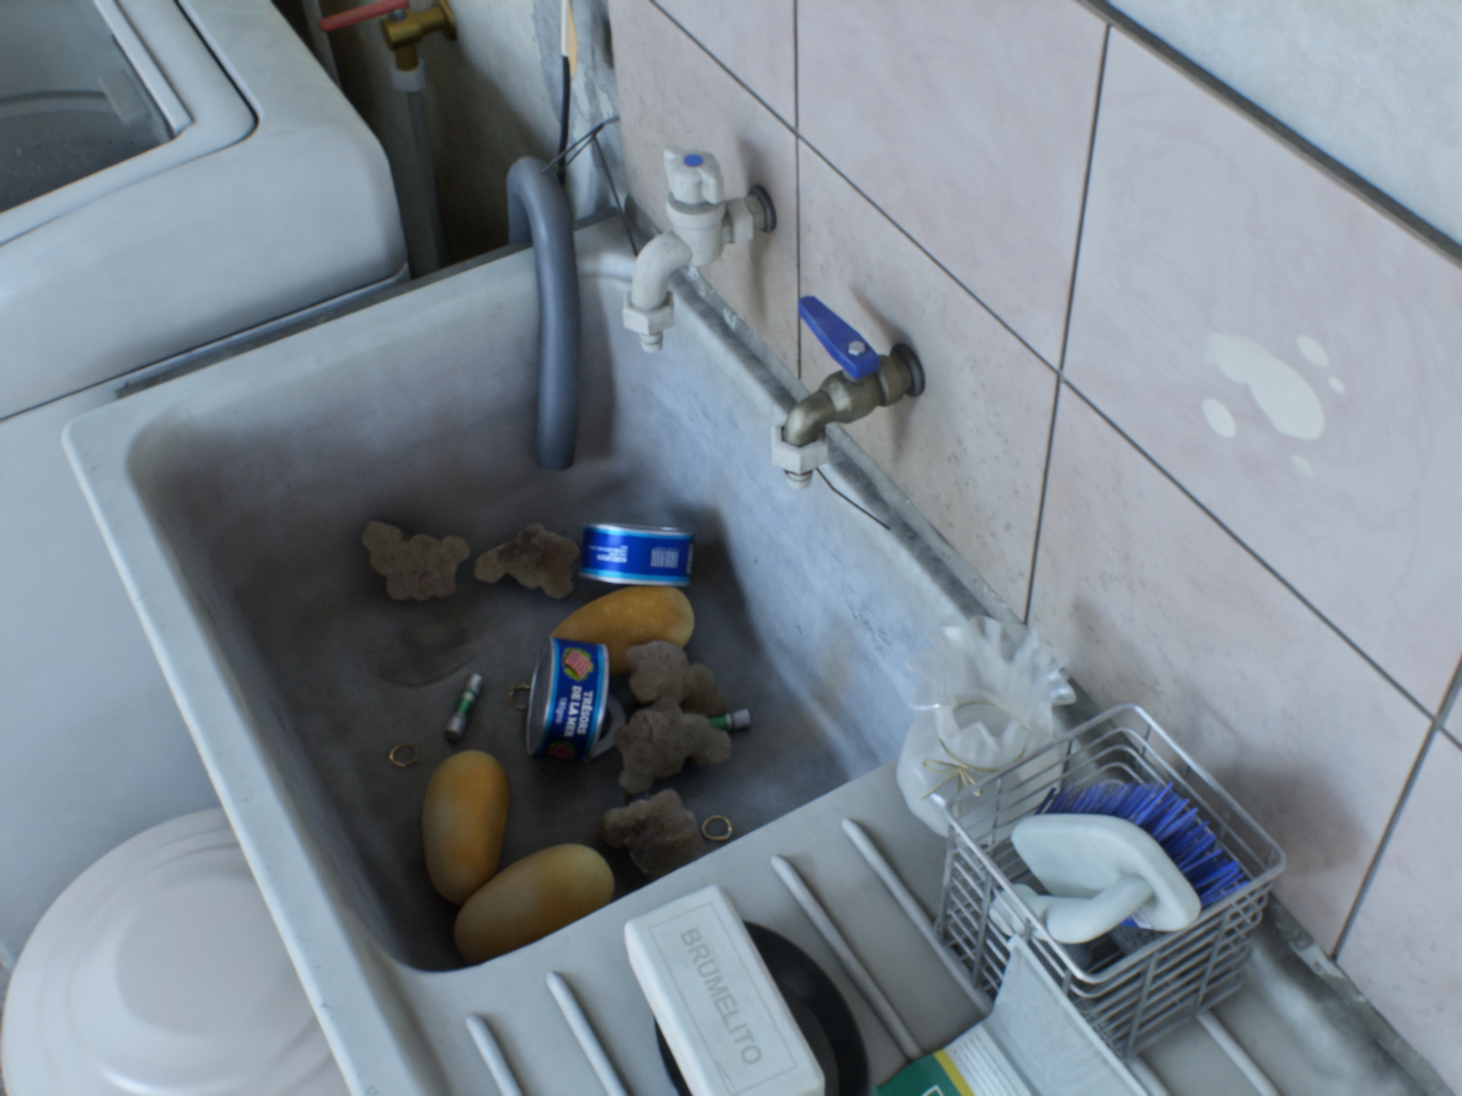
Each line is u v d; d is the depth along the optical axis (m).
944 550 1.091
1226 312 0.747
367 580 1.350
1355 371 0.689
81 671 1.480
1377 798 0.790
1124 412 0.849
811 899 0.941
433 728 1.254
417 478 1.344
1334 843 0.836
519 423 1.366
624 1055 0.889
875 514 1.126
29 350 1.254
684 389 1.308
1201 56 0.713
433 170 1.728
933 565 1.093
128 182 1.260
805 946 0.928
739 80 1.096
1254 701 0.849
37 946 1.299
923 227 0.954
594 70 1.341
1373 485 0.706
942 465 1.051
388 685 1.282
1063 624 0.994
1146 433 0.839
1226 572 0.826
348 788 1.217
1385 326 0.663
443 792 1.146
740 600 1.312
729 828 1.182
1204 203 0.730
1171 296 0.777
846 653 1.197
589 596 1.335
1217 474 0.800
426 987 0.921
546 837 1.186
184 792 1.643
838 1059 0.871
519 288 1.312
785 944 0.902
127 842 1.362
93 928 1.286
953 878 0.867
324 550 1.333
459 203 1.863
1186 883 0.754
